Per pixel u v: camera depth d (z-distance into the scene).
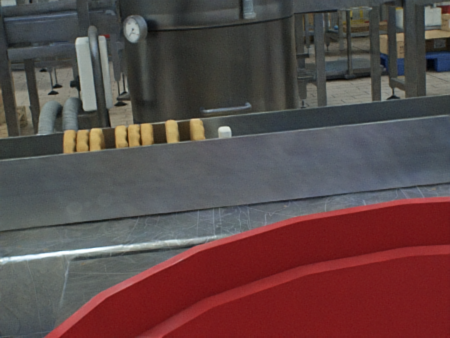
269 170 0.522
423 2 2.964
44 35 2.879
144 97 2.005
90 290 0.408
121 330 0.149
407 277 0.184
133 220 0.514
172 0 1.879
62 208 0.514
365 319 0.183
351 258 0.182
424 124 0.526
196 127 0.537
